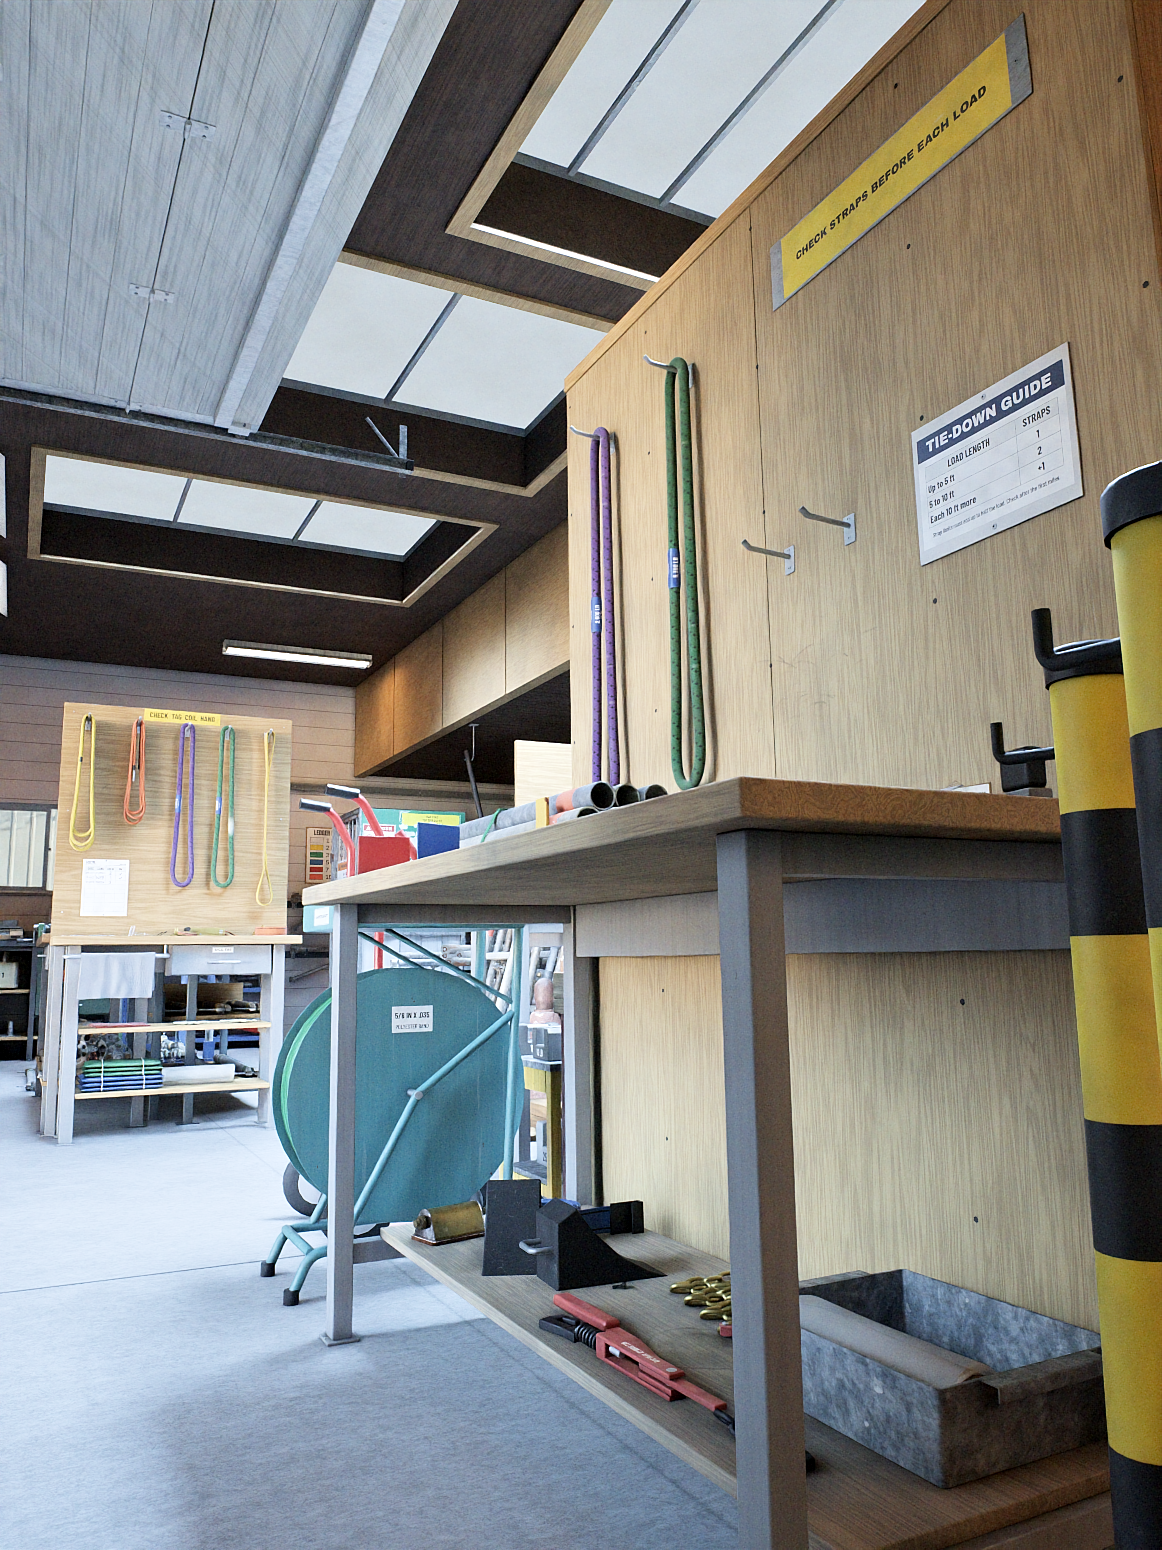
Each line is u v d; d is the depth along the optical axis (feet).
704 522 7.294
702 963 7.001
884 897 5.275
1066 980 4.569
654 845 3.799
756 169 13.698
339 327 17.032
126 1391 6.205
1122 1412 2.445
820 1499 3.537
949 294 5.404
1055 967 4.622
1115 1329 2.476
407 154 11.747
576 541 9.017
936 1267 5.101
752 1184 3.169
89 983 14.832
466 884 5.675
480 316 16.807
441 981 8.782
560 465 19.224
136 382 14.987
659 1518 4.729
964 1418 3.631
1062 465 4.724
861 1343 4.133
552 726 27.704
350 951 7.388
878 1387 3.842
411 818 26.549
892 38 5.865
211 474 19.432
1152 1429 2.397
